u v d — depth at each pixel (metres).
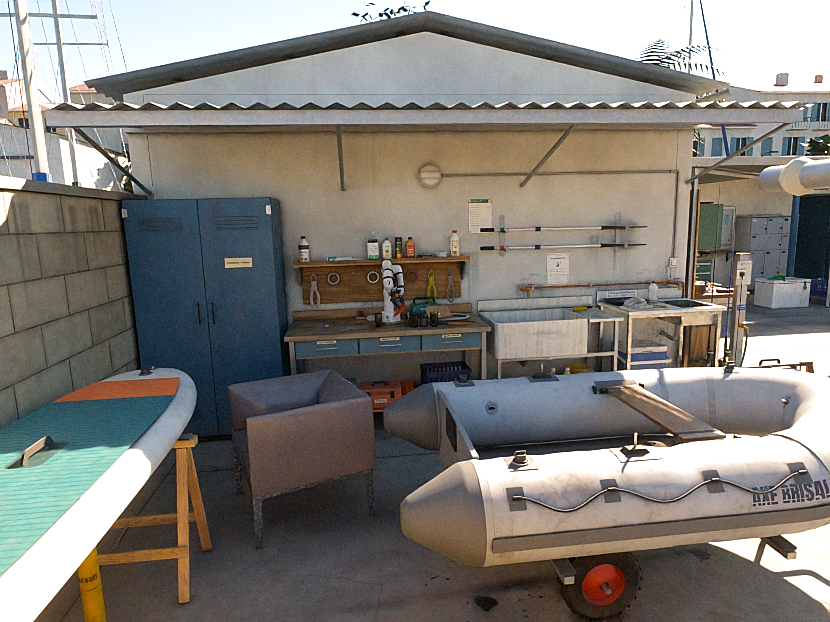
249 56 4.300
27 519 1.524
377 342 4.100
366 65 4.393
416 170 4.581
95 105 3.128
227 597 2.442
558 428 2.922
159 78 4.275
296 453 2.809
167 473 3.696
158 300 3.966
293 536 2.906
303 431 2.811
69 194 3.138
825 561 2.577
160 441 2.155
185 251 3.933
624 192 4.840
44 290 2.871
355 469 2.984
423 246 4.695
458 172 4.627
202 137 4.329
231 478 3.597
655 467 1.976
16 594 1.254
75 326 3.172
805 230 12.131
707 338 5.107
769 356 6.266
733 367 2.998
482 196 4.687
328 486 3.450
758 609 2.278
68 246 3.136
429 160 4.581
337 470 2.933
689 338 5.316
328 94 4.394
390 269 4.327
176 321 4.007
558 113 3.458
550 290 4.906
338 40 4.383
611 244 4.799
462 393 2.905
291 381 3.380
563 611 2.297
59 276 3.024
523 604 2.346
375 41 4.588
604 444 3.010
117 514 1.707
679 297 5.051
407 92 4.467
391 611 2.326
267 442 2.732
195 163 4.354
